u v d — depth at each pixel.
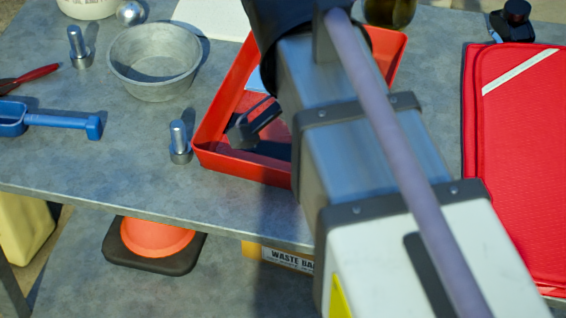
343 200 0.460
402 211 0.442
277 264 1.505
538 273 0.946
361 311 0.406
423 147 0.485
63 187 1.069
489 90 1.132
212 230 1.035
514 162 1.051
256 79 1.189
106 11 1.275
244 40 1.248
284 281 1.493
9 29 1.270
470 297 0.377
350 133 0.493
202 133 1.078
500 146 1.068
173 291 1.481
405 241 0.428
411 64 1.219
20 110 1.133
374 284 0.415
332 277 0.443
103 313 1.453
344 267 0.423
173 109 1.160
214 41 1.254
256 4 0.601
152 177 1.079
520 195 1.018
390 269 0.420
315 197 0.493
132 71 1.205
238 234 1.027
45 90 1.185
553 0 2.282
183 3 1.305
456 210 0.445
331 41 0.532
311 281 1.493
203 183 1.072
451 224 0.439
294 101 0.541
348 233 0.435
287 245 1.018
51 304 1.466
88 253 1.536
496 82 1.141
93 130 1.101
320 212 0.444
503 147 1.067
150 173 1.084
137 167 1.090
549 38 1.252
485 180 1.033
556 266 0.953
